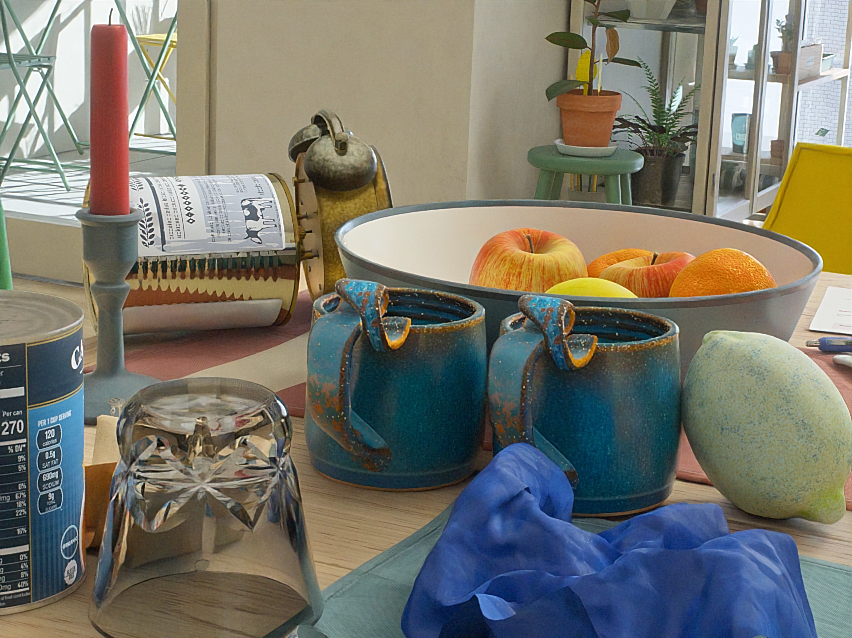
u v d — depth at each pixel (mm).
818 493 799
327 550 762
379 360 822
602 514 807
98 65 907
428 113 3903
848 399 1025
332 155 1121
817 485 794
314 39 3993
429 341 822
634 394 795
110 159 918
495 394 774
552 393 796
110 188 922
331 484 847
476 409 850
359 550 764
